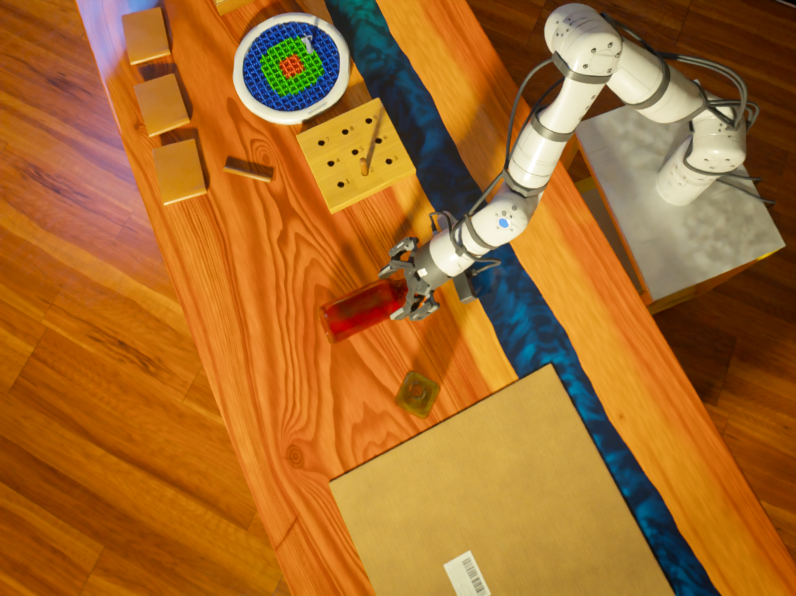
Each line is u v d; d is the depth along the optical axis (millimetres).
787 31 2695
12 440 2136
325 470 1451
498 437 1472
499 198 1366
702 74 2626
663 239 1714
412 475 1444
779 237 1713
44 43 2678
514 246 1636
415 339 1555
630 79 1344
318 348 1548
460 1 1886
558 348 1547
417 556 1384
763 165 2488
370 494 1429
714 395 2193
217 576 1997
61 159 2499
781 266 2350
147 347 2252
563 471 1446
